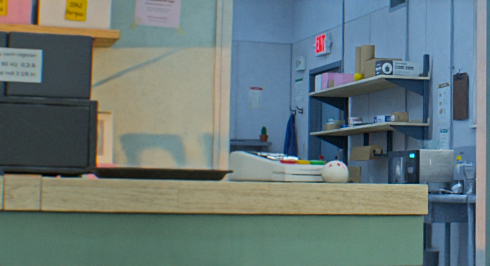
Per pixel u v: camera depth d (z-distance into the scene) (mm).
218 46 3599
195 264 1417
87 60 1601
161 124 3515
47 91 1574
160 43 3535
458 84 8073
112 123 3183
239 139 11643
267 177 1600
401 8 9194
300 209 1466
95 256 1367
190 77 3566
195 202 1411
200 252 1421
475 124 7778
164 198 1395
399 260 1531
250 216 1452
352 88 9291
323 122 11231
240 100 11688
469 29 8006
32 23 3376
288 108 11893
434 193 7022
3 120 1526
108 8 3244
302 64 11477
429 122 8570
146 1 3527
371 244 1517
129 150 3467
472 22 7966
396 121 8444
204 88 3581
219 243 1433
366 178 9747
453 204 6977
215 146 3568
